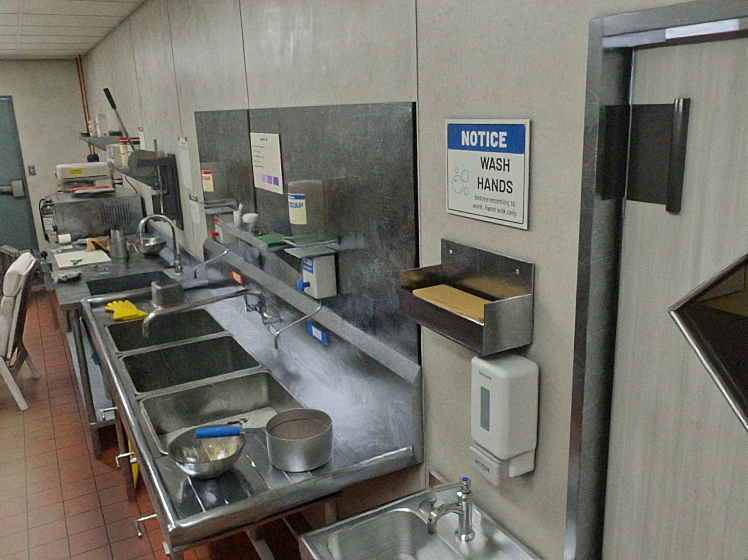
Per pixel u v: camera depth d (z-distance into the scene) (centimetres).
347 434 182.8
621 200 106.6
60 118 749.8
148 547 274.7
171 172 384.4
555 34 106.6
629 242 105.2
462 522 144.7
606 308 110.6
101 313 304.9
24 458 350.9
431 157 144.4
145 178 404.6
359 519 154.2
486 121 124.2
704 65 89.2
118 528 288.1
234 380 224.9
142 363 253.1
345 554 151.9
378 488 199.1
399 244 162.7
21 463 346.0
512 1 114.1
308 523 267.2
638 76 98.7
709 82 88.9
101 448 358.2
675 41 92.4
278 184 231.2
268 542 274.8
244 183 268.9
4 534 287.2
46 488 321.6
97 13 421.7
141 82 437.7
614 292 110.7
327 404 201.7
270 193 242.3
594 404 114.5
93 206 486.4
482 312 123.1
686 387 100.1
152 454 170.5
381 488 197.1
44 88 735.6
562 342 116.8
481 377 123.9
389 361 173.0
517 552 136.4
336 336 200.1
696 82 90.6
